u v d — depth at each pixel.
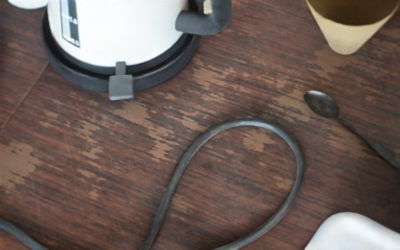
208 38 1.037
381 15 0.985
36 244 0.877
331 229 0.811
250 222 0.895
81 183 0.926
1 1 1.080
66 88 0.999
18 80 1.007
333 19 1.025
